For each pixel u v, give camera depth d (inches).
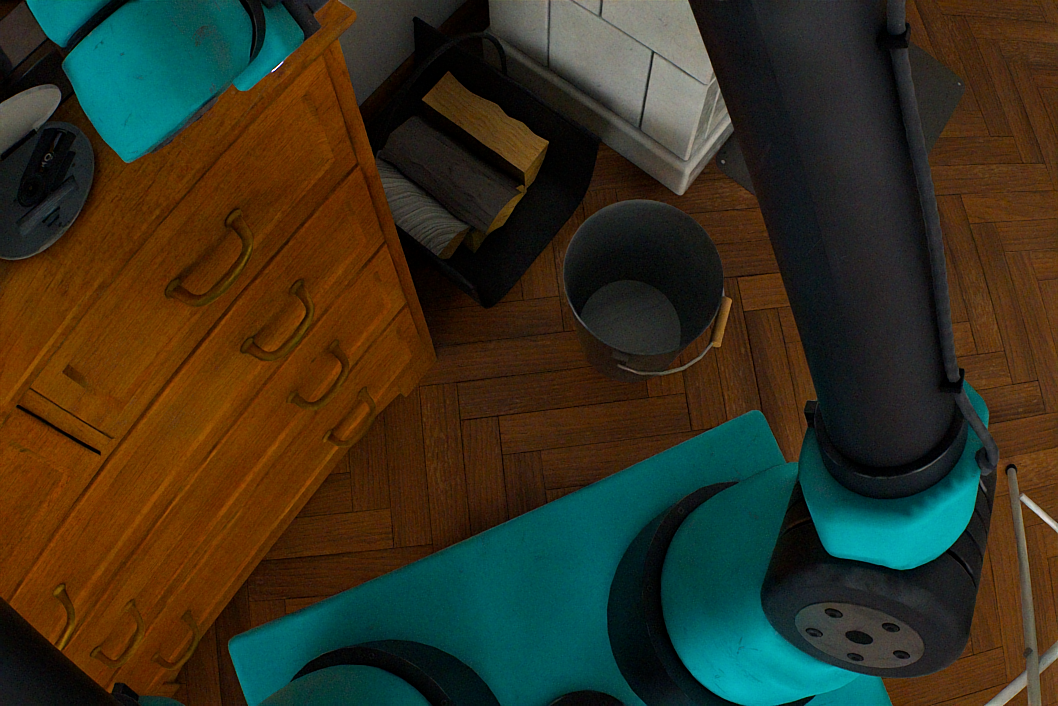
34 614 33.04
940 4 74.07
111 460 32.50
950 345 13.81
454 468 60.42
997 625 57.11
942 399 14.74
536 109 61.07
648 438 61.20
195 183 26.90
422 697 22.87
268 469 47.90
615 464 60.62
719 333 56.02
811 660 20.63
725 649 21.32
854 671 19.92
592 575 26.50
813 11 9.82
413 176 60.43
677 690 23.34
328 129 32.52
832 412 15.34
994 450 15.04
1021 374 62.93
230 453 42.35
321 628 25.88
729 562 22.04
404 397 61.89
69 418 28.65
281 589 57.68
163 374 32.47
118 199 26.14
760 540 21.94
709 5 10.40
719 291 54.10
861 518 15.85
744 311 64.62
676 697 23.63
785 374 62.71
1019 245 66.37
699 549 22.98
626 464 60.63
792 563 18.03
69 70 16.41
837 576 17.08
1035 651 38.94
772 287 64.74
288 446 48.43
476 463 60.54
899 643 17.81
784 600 18.58
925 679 56.06
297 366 43.39
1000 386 63.10
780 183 11.94
